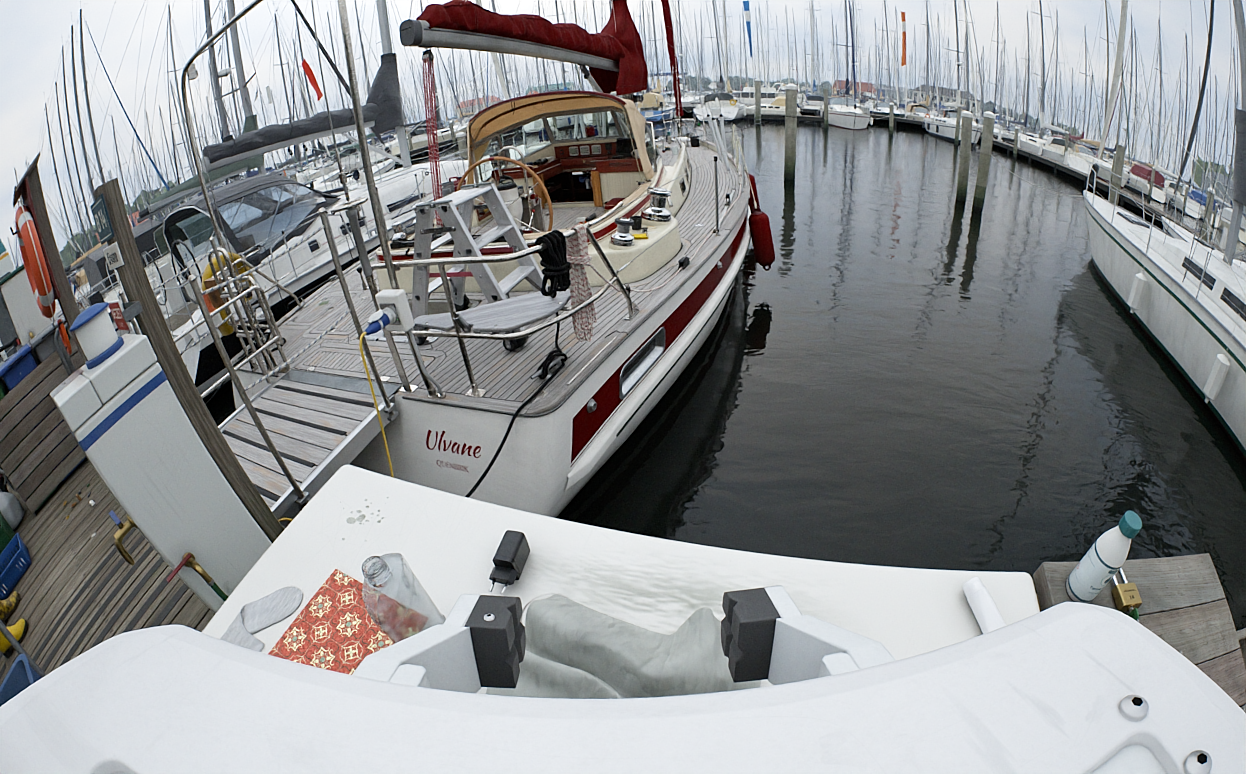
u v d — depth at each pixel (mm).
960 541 2262
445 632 89
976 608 451
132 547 1304
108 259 751
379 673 71
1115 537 366
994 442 2860
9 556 986
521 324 1879
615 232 2928
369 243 5804
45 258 978
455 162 8425
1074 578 426
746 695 60
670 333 2902
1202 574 330
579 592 585
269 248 4839
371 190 1567
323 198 6213
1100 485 2278
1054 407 3047
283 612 545
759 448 3150
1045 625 56
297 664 60
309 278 4989
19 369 1285
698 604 554
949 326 4297
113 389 636
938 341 4071
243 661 56
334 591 583
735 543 2534
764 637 94
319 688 55
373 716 52
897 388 3531
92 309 598
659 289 2853
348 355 2551
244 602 555
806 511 2654
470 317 1979
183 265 5130
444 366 2320
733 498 2811
